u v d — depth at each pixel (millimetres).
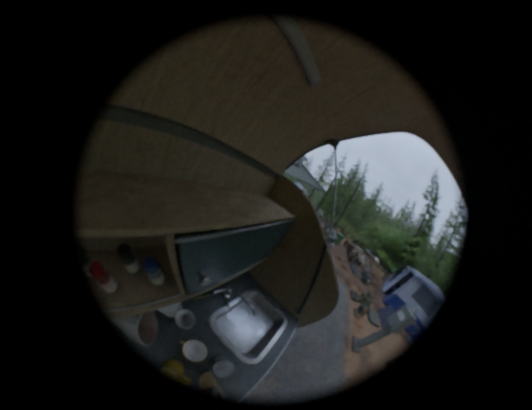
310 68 73
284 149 368
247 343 240
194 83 66
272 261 541
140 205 71
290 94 155
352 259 4001
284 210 459
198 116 133
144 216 67
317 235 413
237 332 287
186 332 136
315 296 384
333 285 344
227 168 299
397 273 2321
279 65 77
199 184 245
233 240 189
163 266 178
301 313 404
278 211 393
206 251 146
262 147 313
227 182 331
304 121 252
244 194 378
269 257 553
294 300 446
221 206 204
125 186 62
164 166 153
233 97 134
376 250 7061
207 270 175
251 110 182
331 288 347
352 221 16791
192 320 200
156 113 66
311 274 413
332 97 145
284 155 401
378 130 203
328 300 342
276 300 511
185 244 106
